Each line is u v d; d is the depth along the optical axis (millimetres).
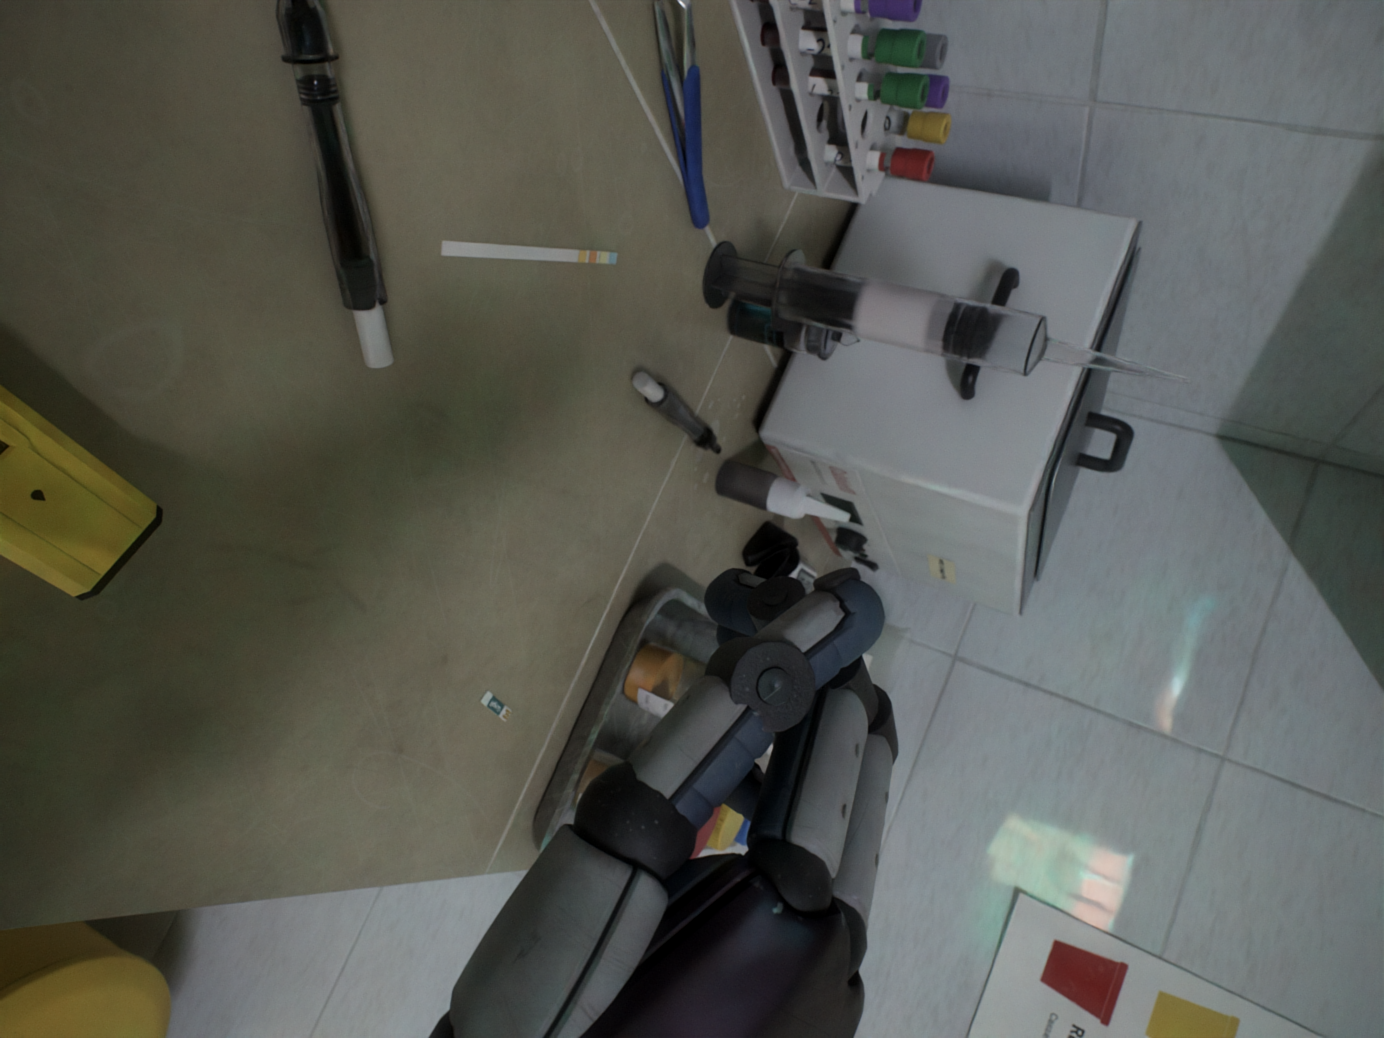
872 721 166
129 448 236
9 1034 798
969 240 583
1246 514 880
